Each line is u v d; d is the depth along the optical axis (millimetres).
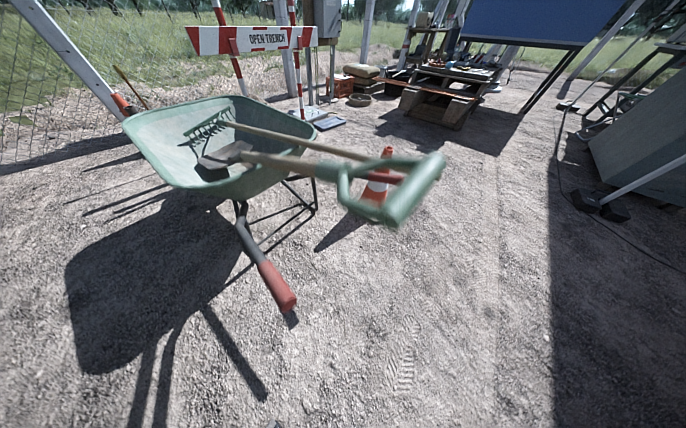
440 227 1084
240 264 883
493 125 2212
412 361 653
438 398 591
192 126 886
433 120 2173
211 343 669
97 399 564
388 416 561
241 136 997
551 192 1350
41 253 887
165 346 659
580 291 848
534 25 2082
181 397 573
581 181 1460
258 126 963
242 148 832
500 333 721
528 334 722
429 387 608
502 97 3084
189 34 838
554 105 2868
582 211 1221
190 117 889
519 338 712
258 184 663
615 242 1051
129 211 1088
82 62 1237
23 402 555
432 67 1829
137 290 786
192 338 677
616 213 1132
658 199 1227
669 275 918
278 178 765
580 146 1896
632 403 598
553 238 1056
